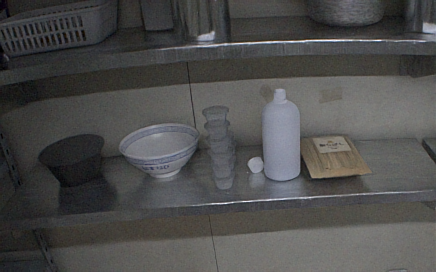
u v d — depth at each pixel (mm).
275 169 1028
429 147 1215
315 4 868
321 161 1030
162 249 1400
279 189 1018
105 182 1053
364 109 1191
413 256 1554
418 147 1208
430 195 1028
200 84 1091
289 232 1422
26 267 1287
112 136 1142
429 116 1226
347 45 791
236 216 1358
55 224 946
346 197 1004
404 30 875
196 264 1456
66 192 1018
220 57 776
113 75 1041
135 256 1404
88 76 1031
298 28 870
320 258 1506
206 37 781
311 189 1018
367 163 1125
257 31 848
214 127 1170
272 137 978
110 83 1052
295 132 986
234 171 1089
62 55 768
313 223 1411
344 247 1488
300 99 1152
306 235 1437
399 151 1185
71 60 734
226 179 1056
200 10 747
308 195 997
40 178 1081
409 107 1202
